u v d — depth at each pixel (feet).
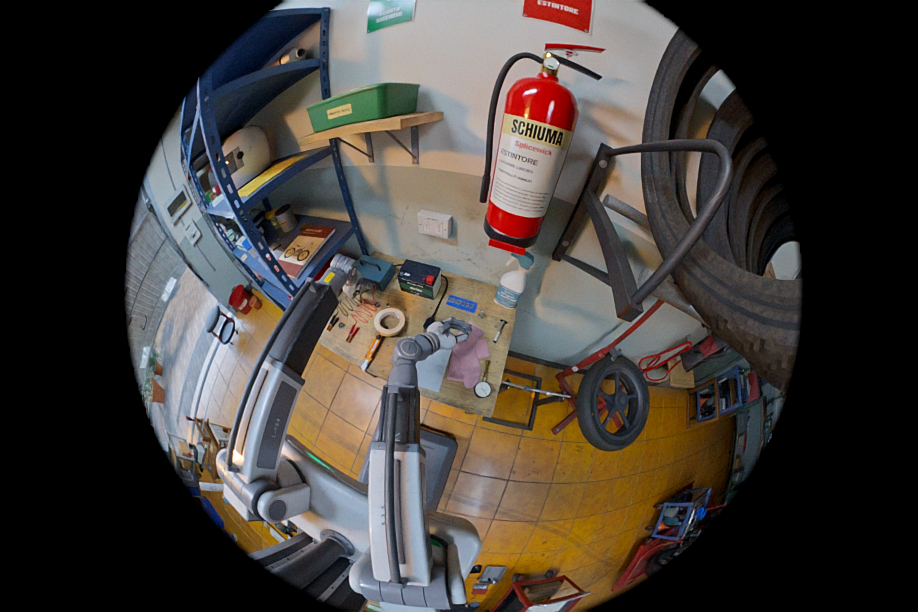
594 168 1.149
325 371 3.943
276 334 0.852
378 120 0.872
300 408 3.227
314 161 1.435
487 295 2.679
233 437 0.314
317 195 2.354
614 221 1.483
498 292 2.419
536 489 2.702
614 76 0.513
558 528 1.883
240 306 3.934
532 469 3.027
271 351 0.854
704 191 0.541
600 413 2.747
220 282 3.297
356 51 0.672
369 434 3.282
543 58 0.518
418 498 0.583
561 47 0.404
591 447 3.211
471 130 1.319
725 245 0.446
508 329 2.400
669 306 1.845
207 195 1.221
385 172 1.855
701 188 0.562
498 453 3.288
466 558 0.448
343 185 2.020
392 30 0.527
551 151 0.889
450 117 1.258
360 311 2.361
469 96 1.070
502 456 3.245
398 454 0.771
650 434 3.069
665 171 0.606
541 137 0.829
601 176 1.163
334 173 1.973
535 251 2.132
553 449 3.293
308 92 0.980
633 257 1.655
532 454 3.253
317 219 2.663
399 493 0.585
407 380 1.205
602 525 1.583
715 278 0.301
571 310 2.688
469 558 0.449
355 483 0.846
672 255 0.414
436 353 2.153
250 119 1.007
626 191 1.213
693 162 0.600
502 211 1.330
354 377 3.998
